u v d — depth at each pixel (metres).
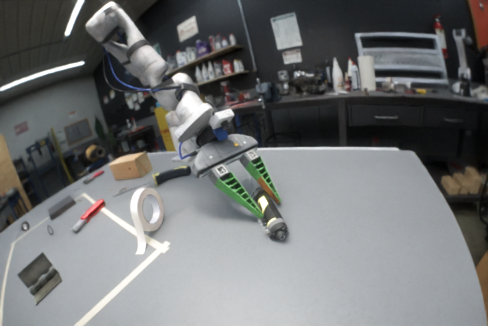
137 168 0.715
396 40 1.225
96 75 4.288
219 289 0.224
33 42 1.318
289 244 0.277
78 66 3.377
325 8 1.441
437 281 0.122
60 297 0.191
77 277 0.247
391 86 1.205
